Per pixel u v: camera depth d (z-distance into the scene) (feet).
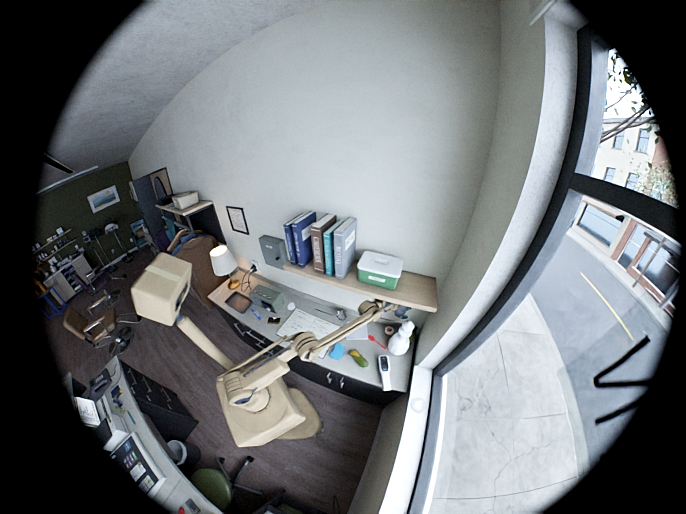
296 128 2.258
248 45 1.563
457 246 2.375
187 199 3.424
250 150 2.714
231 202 3.643
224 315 4.244
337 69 1.632
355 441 3.158
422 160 1.974
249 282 4.712
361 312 2.523
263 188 3.071
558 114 0.559
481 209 1.777
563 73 0.367
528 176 0.900
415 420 1.871
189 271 1.312
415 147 1.920
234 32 1.222
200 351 4.728
